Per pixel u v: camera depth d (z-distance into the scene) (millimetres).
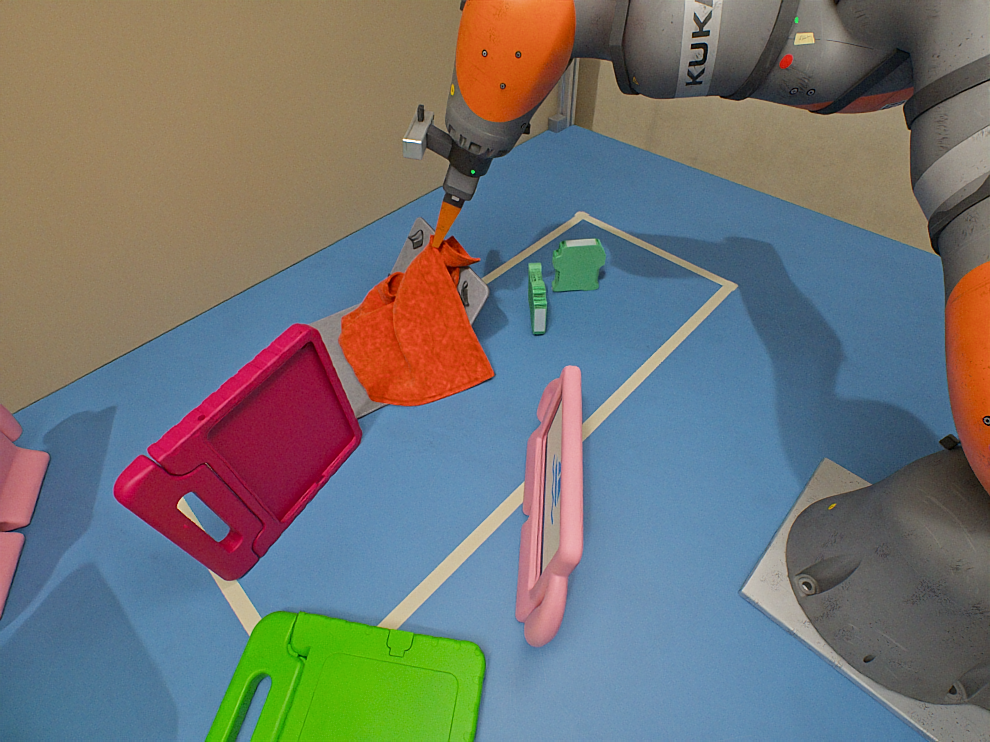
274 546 694
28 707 580
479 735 548
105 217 814
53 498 755
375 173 1142
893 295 978
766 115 1371
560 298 1007
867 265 1040
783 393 834
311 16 880
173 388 888
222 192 924
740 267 1050
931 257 1049
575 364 892
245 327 984
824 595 578
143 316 937
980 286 378
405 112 1116
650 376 868
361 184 1131
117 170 793
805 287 1003
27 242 759
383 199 1196
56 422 848
